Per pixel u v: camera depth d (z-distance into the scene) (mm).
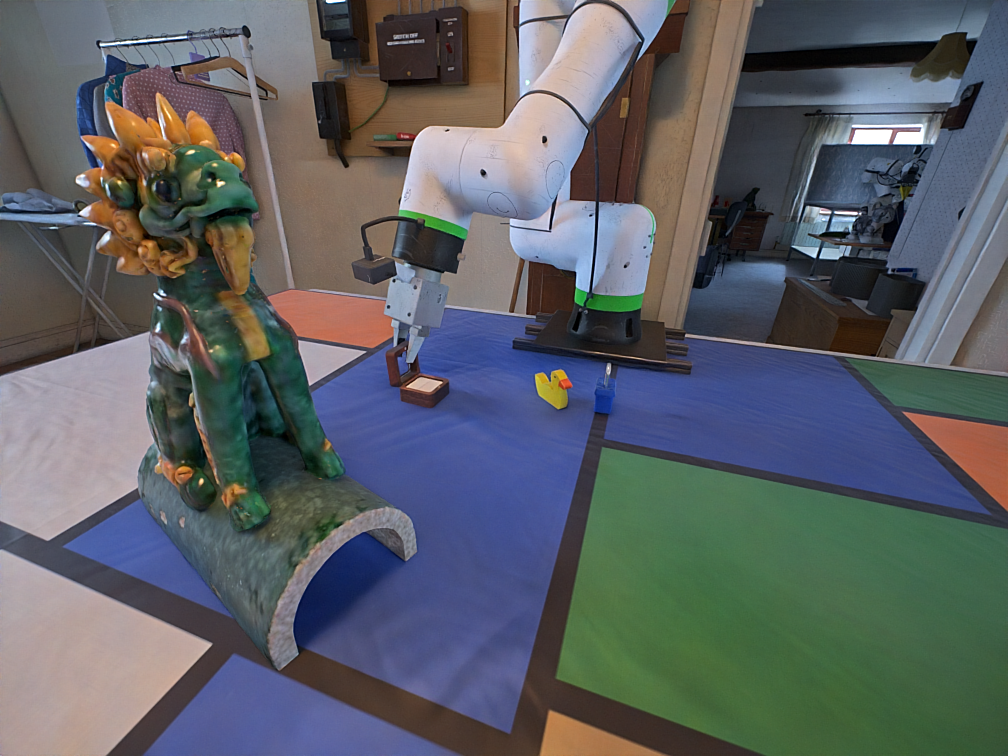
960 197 2174
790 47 5173
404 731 267
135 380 697
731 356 853
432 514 437
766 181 6555
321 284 2190
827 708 284
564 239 805
